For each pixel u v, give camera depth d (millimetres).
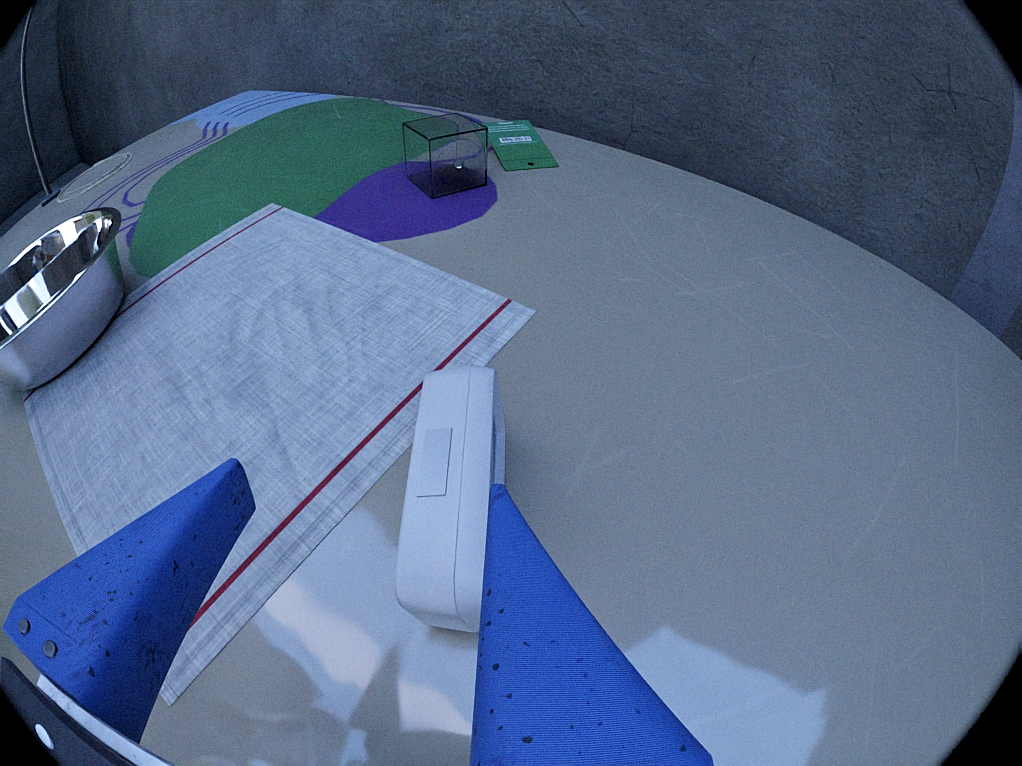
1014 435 285
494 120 727
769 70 495
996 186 336
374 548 238
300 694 179
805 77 469
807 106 495
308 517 247
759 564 232
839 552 231
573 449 288
